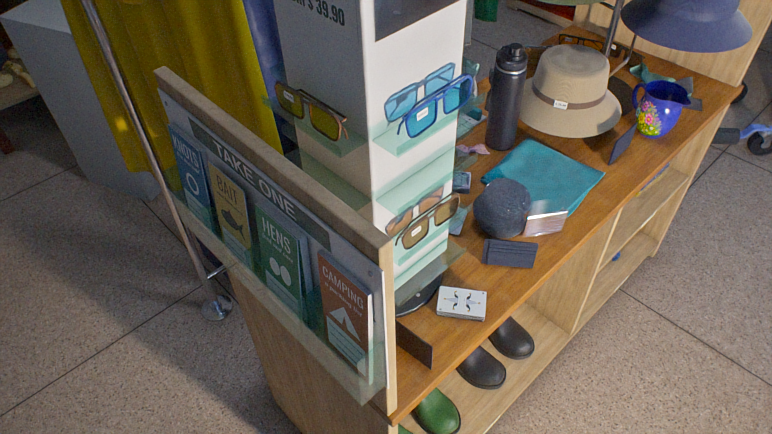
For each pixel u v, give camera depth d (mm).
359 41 633
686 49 1164
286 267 805
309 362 1116
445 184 935
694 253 2077
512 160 1330
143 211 2304
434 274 1096
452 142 880
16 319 1945
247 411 1691
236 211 861
